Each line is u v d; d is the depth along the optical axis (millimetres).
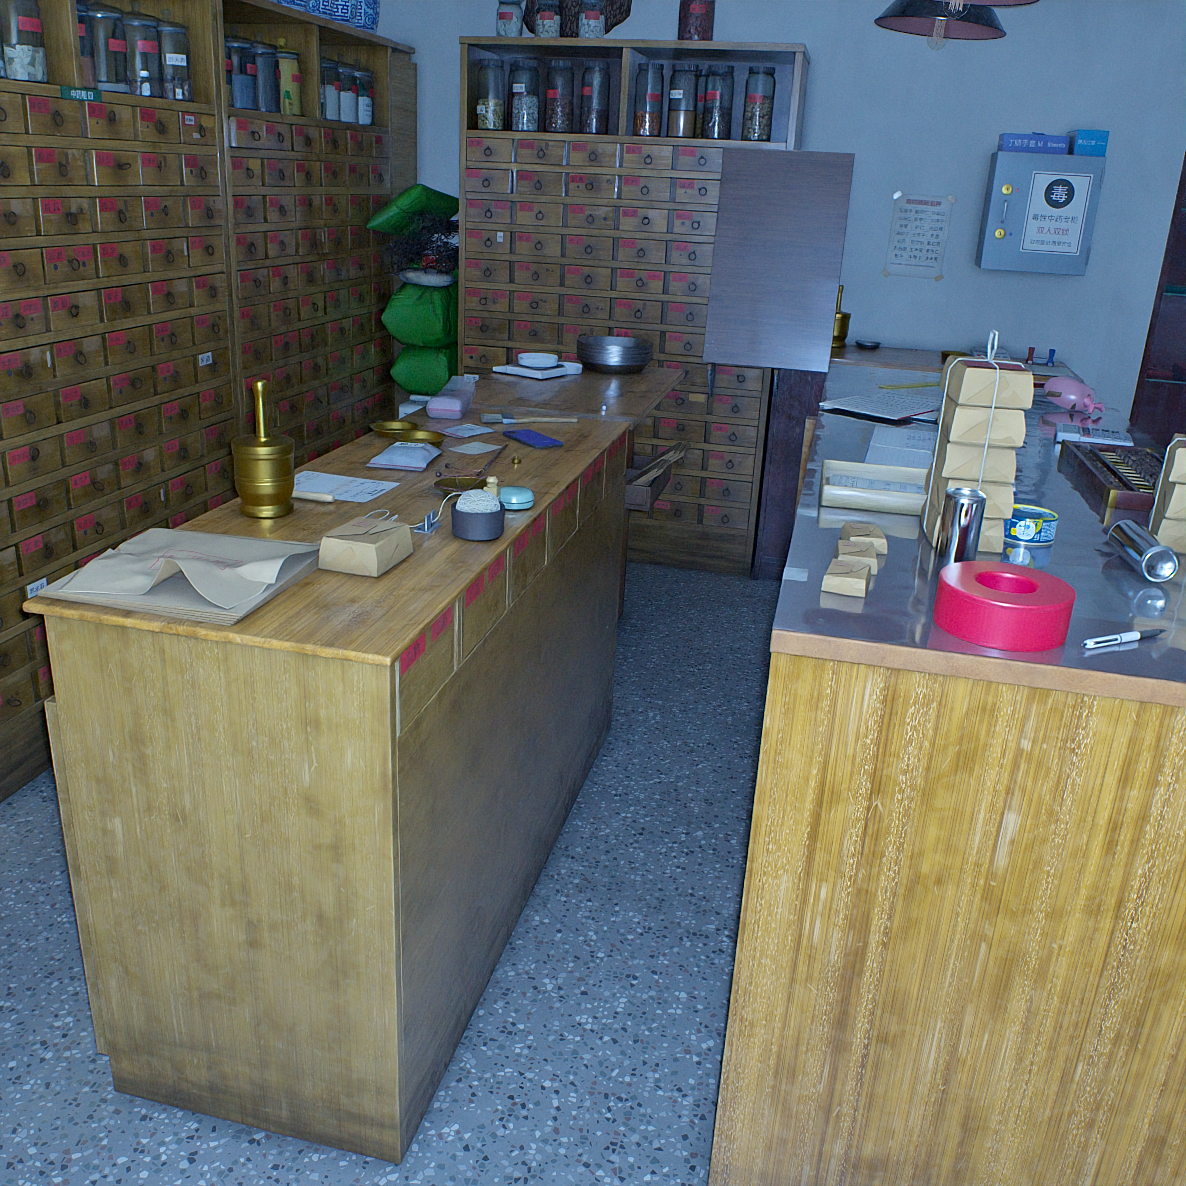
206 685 1455
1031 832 1259
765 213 3794
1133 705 1182
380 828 1466
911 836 1297
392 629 1443
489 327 4221
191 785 1519
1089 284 4036
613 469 2645
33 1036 1884
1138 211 3917
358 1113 1660
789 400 4017
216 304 3183
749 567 4299
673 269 3988
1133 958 1282
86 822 1591
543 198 4012
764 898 1373
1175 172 3848
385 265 4299
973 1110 1407
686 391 4128
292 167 3495
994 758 1240
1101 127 3856
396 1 4278
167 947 1637
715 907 2326
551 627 2215
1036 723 1214
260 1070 1679
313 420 3874
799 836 1332
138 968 1668
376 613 1492
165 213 2875
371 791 1449
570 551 2297
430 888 1654
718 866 2467
